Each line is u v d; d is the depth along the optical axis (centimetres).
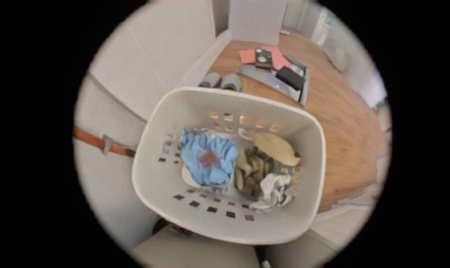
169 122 25.9
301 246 11.3
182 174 36.5
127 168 18.4
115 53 5.0
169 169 28.9
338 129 44.4
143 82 16.3
